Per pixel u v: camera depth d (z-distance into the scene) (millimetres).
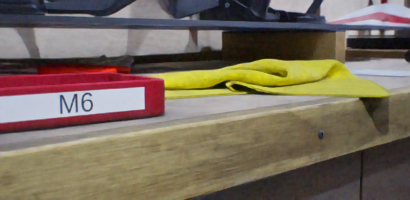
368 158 545
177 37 1110
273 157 371
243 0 1116
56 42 919
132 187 287
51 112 288
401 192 605
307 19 922
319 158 411
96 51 976
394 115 492
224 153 335
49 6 627
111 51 999
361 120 450
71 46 940
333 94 448
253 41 1090
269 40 1058
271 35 1053
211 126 325
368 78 649
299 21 916
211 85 488
